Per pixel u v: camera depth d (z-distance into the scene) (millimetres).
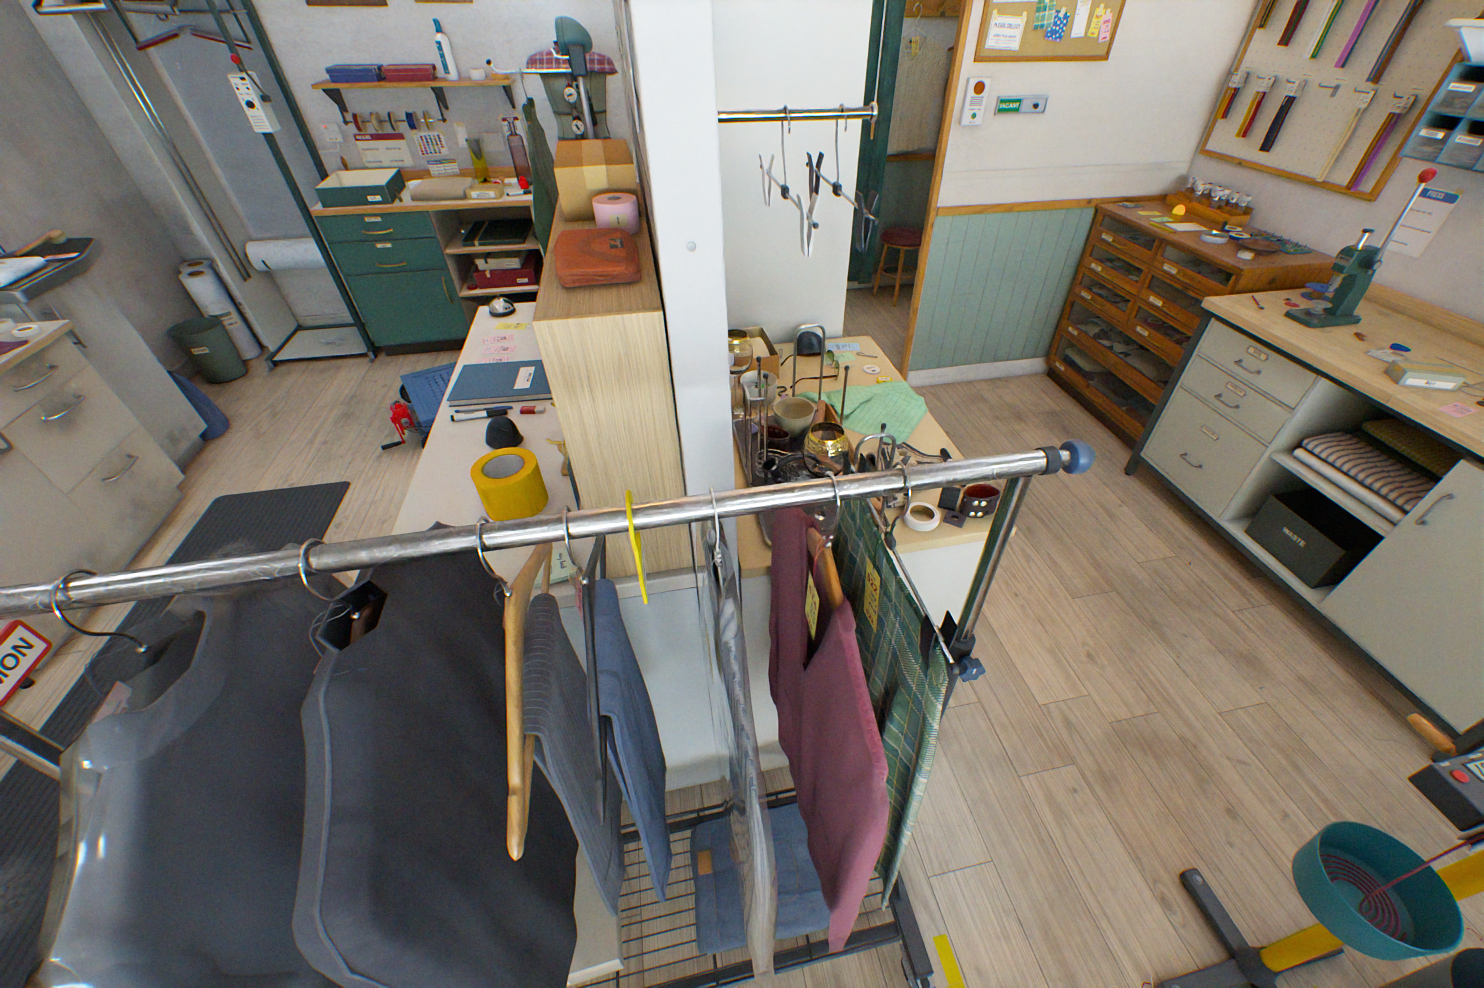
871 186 3708
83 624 2111
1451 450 1933
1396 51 2081
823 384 1659
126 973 488
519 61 3250
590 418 878
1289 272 2302
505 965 724
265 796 647
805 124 1487
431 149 3419
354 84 2996
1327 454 1995
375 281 3315
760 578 1167
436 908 581
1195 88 2674
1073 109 2621
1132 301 2795
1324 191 2355
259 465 2814
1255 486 2246
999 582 2293
